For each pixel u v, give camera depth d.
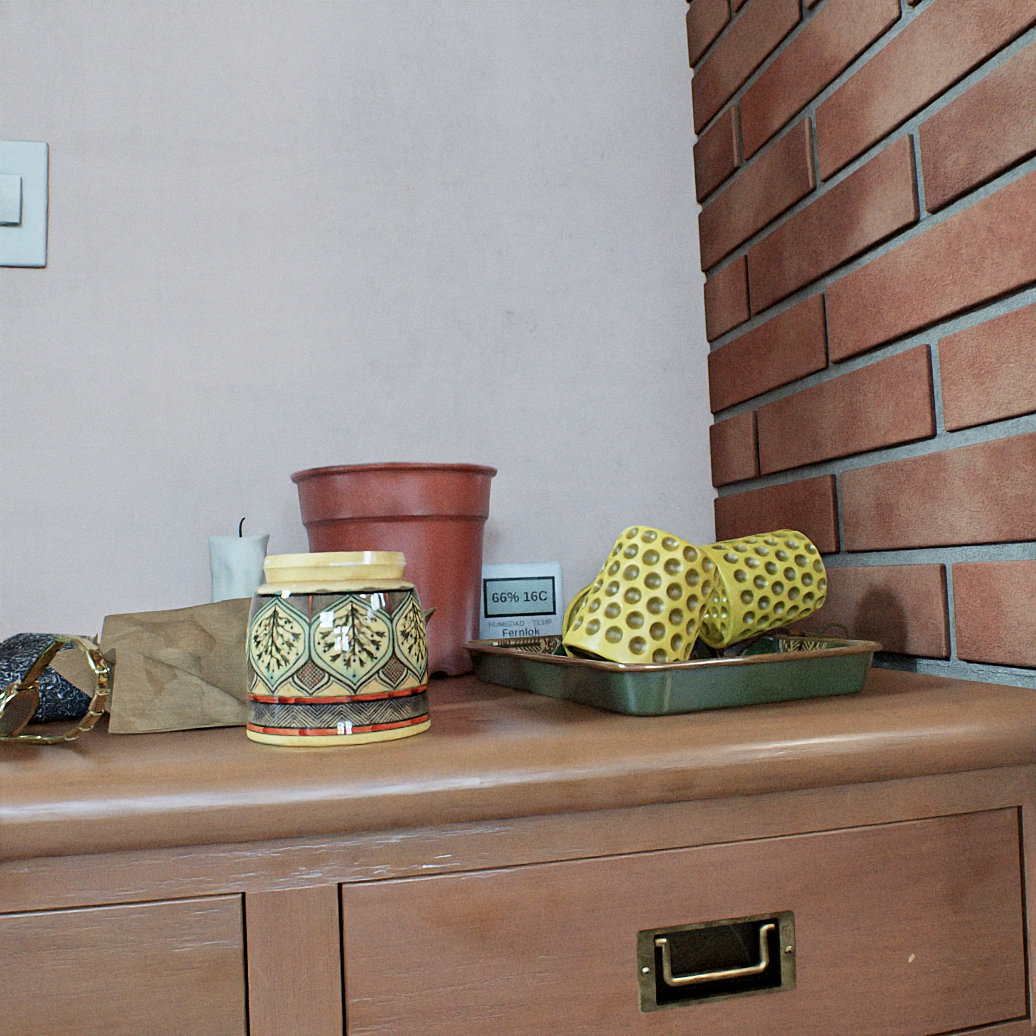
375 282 0.900
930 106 0.624
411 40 0.925
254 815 0.390
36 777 0.381
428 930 0.426
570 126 0.956
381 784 0.403
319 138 0.898
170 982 0.400
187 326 0.858
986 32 0.563
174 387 0.852
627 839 0.449
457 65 0.934
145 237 0.855
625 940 0.446
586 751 0.427
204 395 0.857
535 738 0.432
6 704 0.452
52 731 0.495
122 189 0.854
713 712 0.484
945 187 0.605
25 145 0.831
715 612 0.634
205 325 0.862
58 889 0.393
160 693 0.498
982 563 0.581
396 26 0.923
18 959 0.388
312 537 0.725
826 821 0.473
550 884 0.440
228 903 0.408
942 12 0.601
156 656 0.548
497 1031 0.430
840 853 0.474
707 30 0.942
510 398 0.921
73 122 0.848
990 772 0.496
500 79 0.943
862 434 0.703
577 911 0.442
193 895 0.405
